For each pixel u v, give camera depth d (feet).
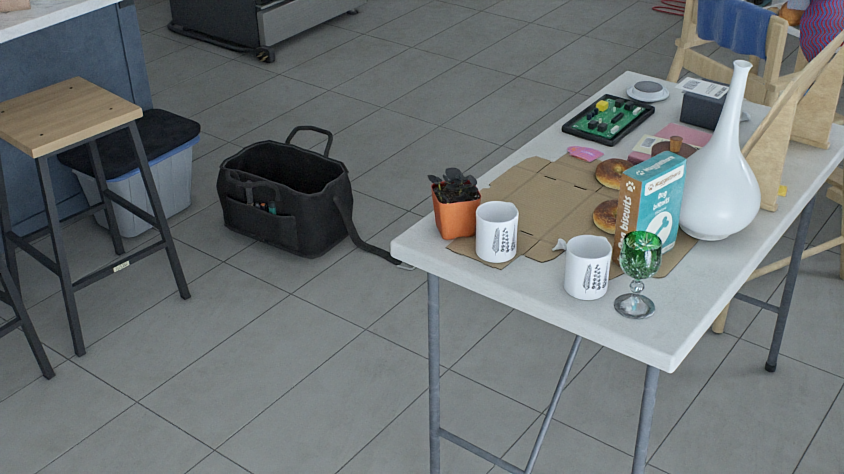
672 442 8.231
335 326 9.617
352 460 8.111
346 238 10.948
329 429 8.419
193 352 9.314
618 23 16.372
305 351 9.302
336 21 16.645
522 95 14.046
